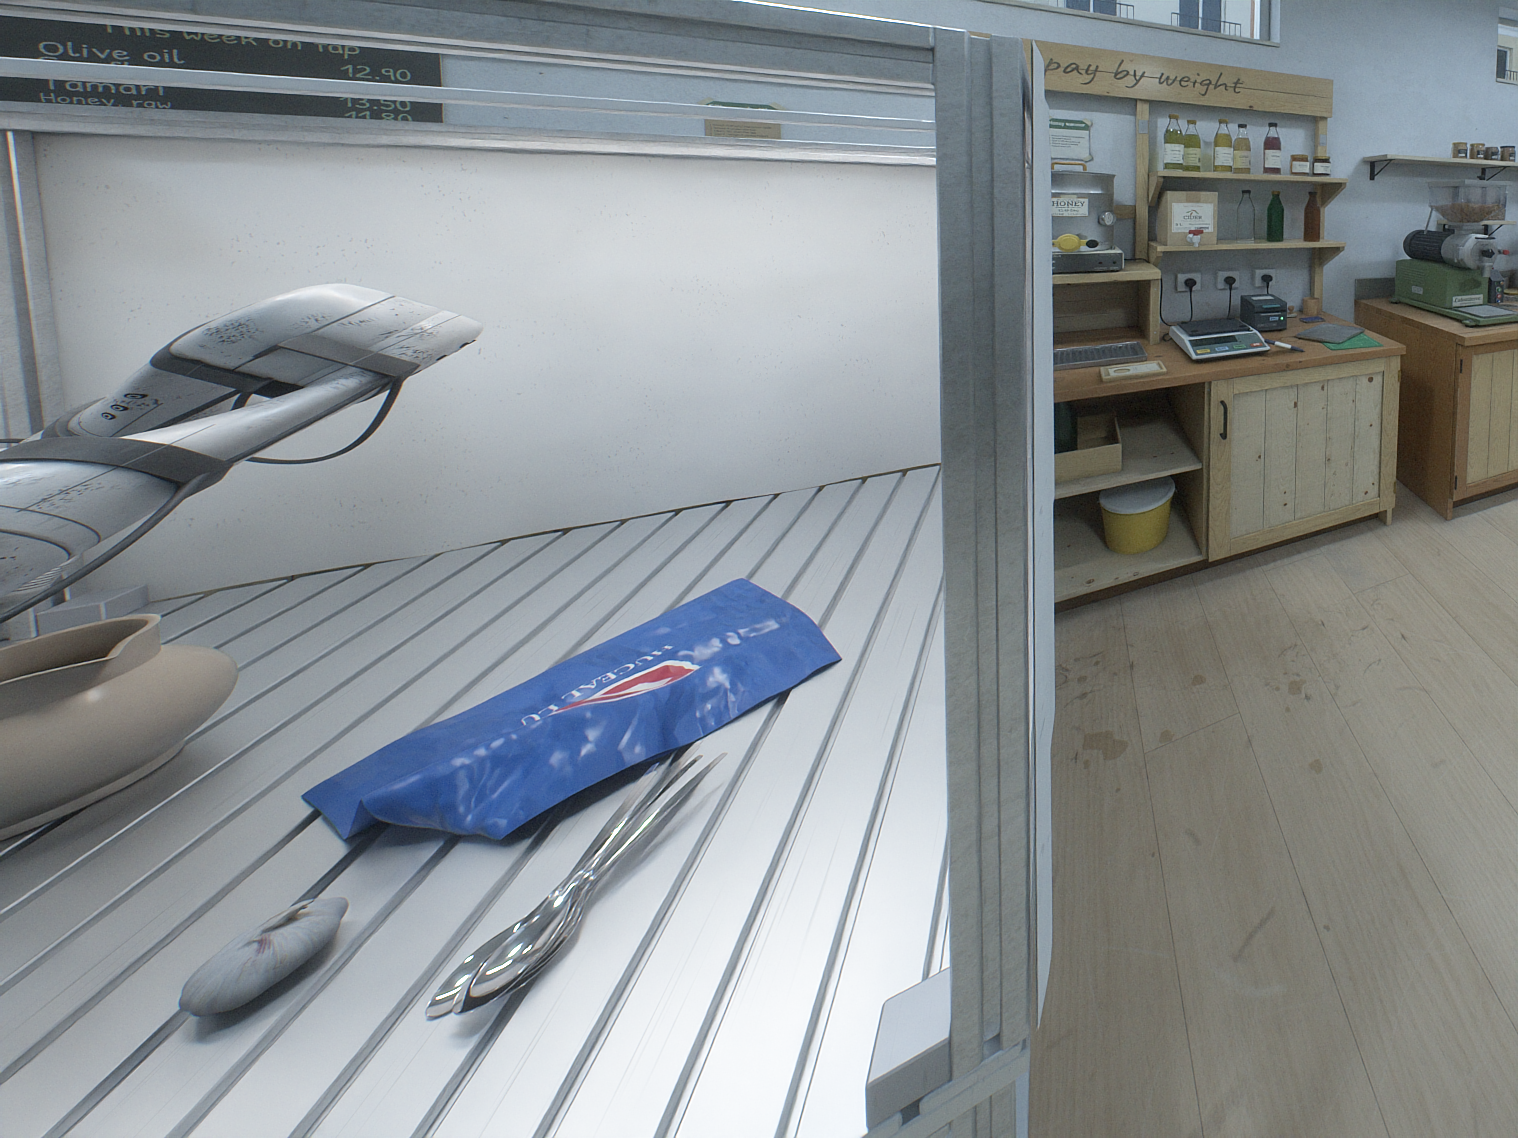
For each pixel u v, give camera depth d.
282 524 0.695
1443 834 0.877
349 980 0.343
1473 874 0.825
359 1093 0.301
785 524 0.825
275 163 0.675
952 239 0.279
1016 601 0.305
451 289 0.741
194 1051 0.314
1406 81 2.338
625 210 0.811
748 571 0.721
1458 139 2.491
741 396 0.886
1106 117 1.799
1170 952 0.735
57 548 0.307
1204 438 1.419
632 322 0.823
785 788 0.458
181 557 0.662
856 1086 0.306
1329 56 2.161
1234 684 1.144
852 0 1.484
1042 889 0.334
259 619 0.628
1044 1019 0.673
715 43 0.235
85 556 0.632
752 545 0.774
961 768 0.298
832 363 0.934
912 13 1.546
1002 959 0.315
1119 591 1.394
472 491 0.761
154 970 0.346
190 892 0.385
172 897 0.382
